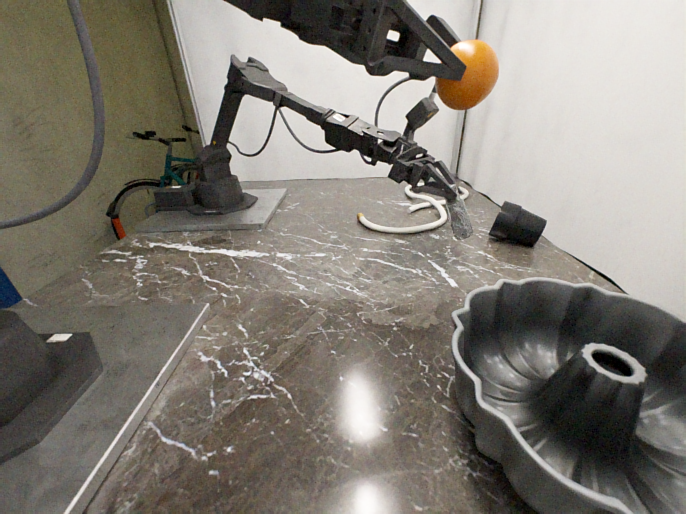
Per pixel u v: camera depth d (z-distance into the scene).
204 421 0.310
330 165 1.253
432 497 0.245
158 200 0.879
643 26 0.450
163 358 0.365
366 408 0.318
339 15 0.225
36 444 0.274
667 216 0.426
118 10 2.426
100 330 0.414
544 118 0.693
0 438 0.272
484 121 0.992
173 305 0.462
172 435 0.297
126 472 0.268
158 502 0.247
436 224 0.747
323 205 0.947
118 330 0.413
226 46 1.048
